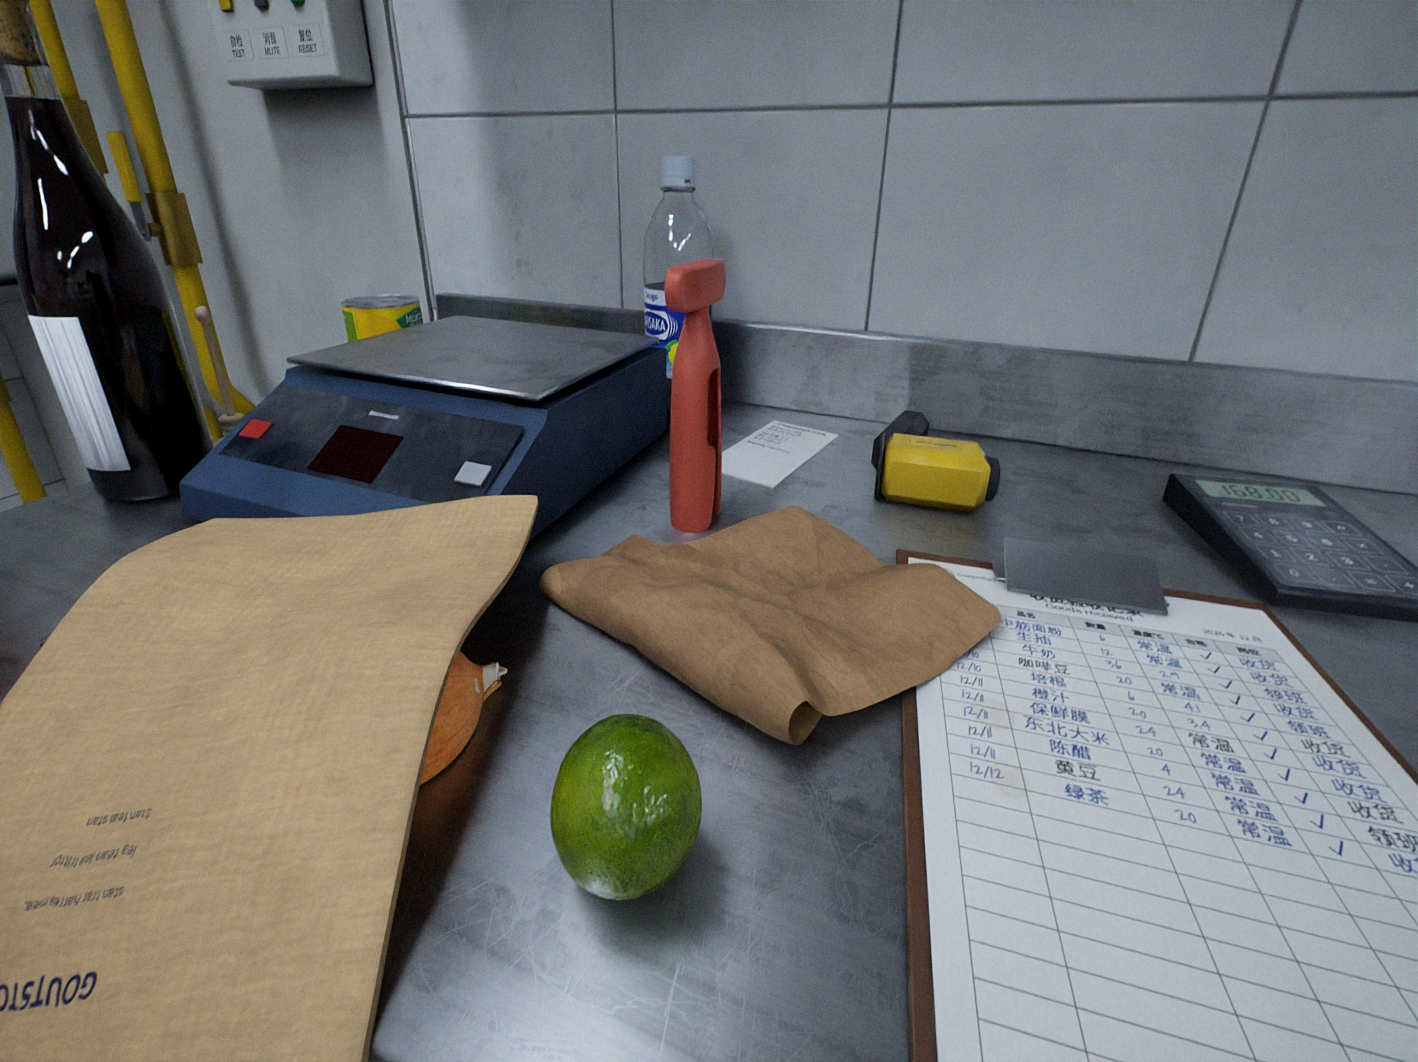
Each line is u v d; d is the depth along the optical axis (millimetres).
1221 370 557
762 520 458
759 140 652
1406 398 517
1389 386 519
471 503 392
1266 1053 184
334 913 204
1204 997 196
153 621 305
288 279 953
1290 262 533
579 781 200
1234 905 222
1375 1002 196
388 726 239
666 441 624
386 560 355
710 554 425
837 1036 190
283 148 871
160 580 322
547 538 451
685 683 311
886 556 436
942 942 209
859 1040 189
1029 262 602
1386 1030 189
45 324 433
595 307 771
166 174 857
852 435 648
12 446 1269
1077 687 318
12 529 450
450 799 260
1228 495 481
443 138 785
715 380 451
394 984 200
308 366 527
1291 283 537
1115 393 592
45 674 287
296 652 271
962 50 565
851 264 661
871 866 237
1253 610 379
